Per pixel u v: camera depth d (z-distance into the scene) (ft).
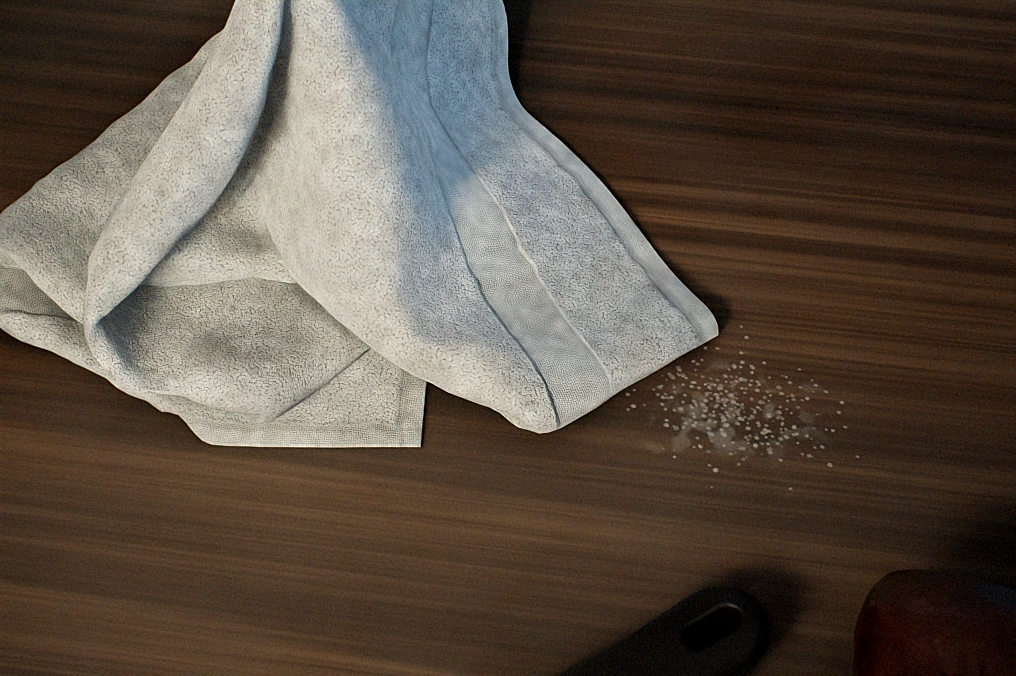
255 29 2.624
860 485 2.672
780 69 3.057
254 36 2.626
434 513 2.672
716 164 2.965
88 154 2.931
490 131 2.961
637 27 3.111
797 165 2.958
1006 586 2.587
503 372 2.697
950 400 2.737
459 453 2.720
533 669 2.549
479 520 2.664
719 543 2.634
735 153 2.974
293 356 2.742
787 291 2.841
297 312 2.803
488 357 2.704
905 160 2.956
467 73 2.977
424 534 2.656
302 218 2.753
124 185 2.918
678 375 2.773
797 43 3.083
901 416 2.726
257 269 2.817
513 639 2.572
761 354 2.787
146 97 3.071
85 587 2.632
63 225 2.859
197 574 2.637
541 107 3.034
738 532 2.642
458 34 2.964
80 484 2.715
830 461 2.693
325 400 2.763
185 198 2.667
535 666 2.551
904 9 3.111
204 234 2.820
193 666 2.567
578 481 2.690
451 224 2.817
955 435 2.708
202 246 2.811
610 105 3.031
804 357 2.782
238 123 2.653
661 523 2.653
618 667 2.477
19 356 2.828
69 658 2.579
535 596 2.603
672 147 2.984
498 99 3.008
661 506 2.666
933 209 2.908
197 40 3.129
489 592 2.608
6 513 2.695
